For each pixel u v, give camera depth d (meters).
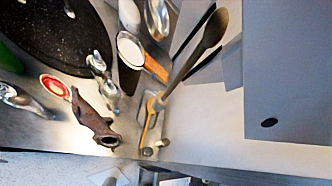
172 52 0.058
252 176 0.148
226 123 0.189
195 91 0.273
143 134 0.382
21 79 0.225
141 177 1.167
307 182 0.105
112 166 1.169
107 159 1.115
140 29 0.289
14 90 0.170
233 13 0.185
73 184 1.040
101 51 0.259
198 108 0.260
